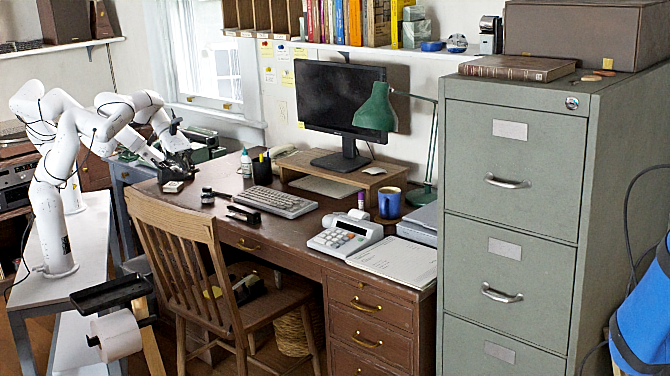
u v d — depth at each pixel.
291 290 2.399
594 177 1.414
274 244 2.145
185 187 2.677
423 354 1.885
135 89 3.950
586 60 1.623
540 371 1.648
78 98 3.940
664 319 0.756
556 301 1.559
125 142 2.627
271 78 3.045
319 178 2.670
